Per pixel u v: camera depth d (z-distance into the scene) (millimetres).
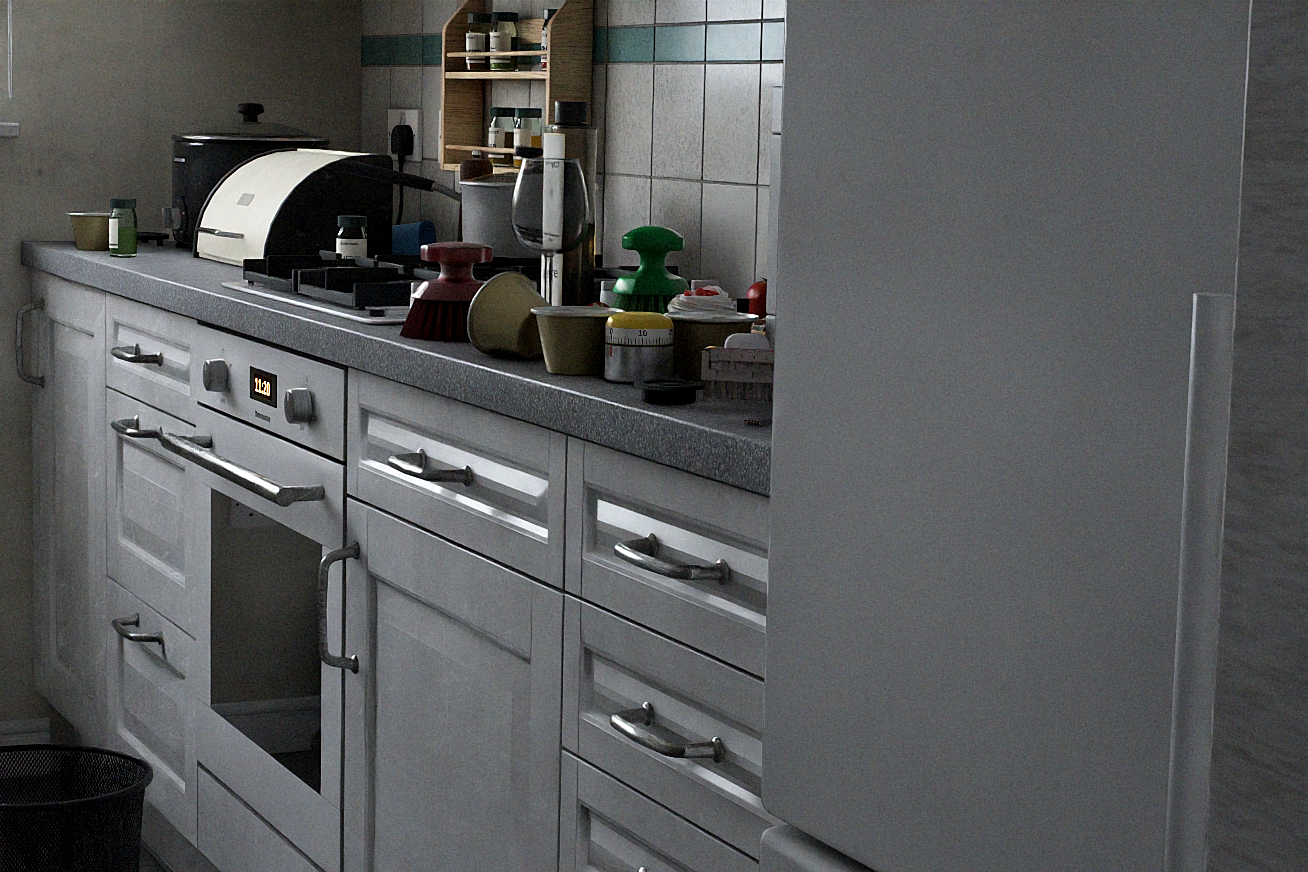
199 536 3372
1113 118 1402
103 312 3817
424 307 2684
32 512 4330
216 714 3328
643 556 2048
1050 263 1461
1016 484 1500
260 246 3630
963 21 1534
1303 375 1086
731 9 3214
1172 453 1365
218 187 3923
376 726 2796
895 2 1603
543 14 3627
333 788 2903
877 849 1659
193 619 3424
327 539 2892
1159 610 1380
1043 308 1469
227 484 3246
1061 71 1445
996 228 1510
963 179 1540
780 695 1772
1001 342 1509
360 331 2755
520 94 3836
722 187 3254
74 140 4282
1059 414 1458
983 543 1534
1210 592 1256
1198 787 1268
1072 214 1440
